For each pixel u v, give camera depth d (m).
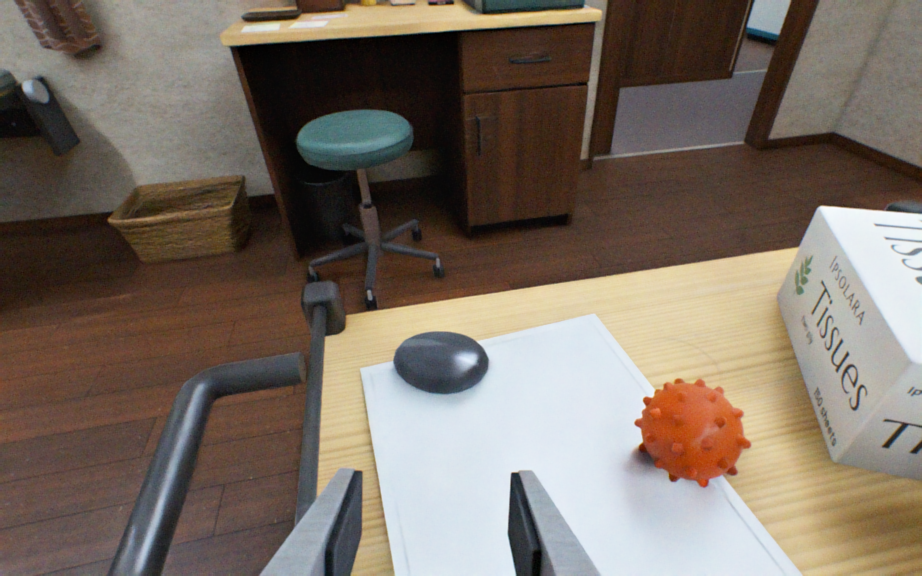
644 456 0.227
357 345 0.296
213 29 1.730
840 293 0.239
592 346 0.287
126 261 1.836
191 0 1.669
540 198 1.838
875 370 0.202
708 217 1.991
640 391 0.259
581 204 2.107
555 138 1.702
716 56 3.542
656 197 2.143
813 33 2.209
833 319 0.242
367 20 1.438
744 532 0.198
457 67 1.543
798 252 0.296
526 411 0.251
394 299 1.609
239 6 1.706
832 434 0.226
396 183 2.226
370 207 1.578
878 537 0.198
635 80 3.523
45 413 1.261
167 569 0.943
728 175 2.307
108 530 1.009
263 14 1.542
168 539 0.193
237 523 1.012
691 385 0.207
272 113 1.689
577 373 0.271
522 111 1.619
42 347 1.463
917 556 0.192
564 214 1.975
